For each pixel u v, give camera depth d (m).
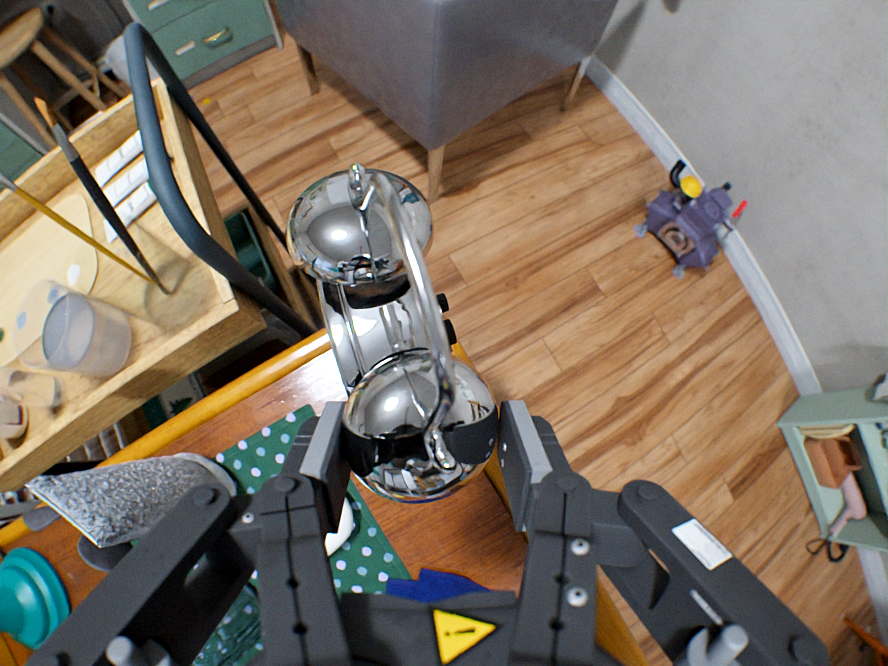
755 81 0.831
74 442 0.324
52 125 0.183
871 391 0.857
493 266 1.207
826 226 0.857
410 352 0.117
